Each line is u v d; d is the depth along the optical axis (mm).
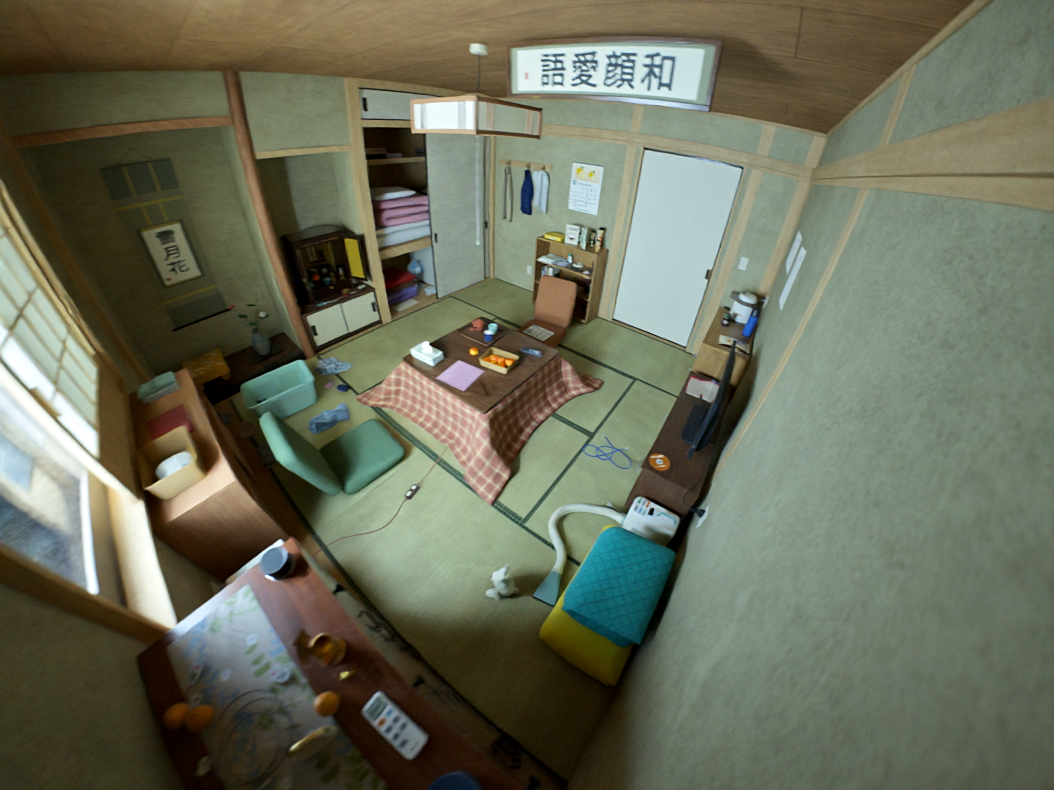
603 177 3280
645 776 486
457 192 3627
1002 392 225
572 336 3654
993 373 243
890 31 568
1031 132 220
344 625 630
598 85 1162
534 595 1491
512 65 1284
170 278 1947
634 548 1373
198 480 1031
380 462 1945
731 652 519
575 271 3677
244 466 1567
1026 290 223
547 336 3400
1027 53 244
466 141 3412
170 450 1077
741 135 2442
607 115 2952
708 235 3028
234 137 1726
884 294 563
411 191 3329
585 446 2390
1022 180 242
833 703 244
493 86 2661
